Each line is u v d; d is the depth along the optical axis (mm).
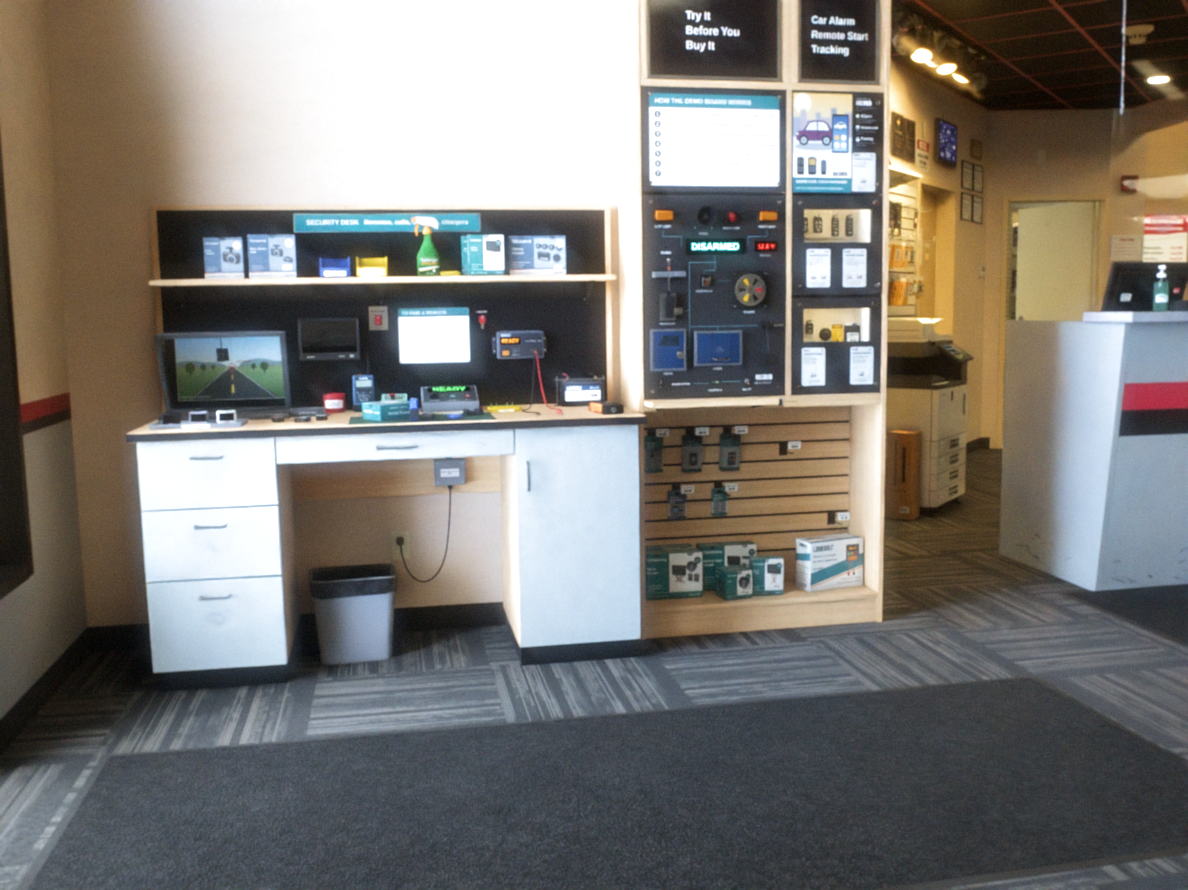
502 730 3305
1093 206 9443
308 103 4053
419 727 3351
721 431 4477
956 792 2826
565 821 2707
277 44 4007
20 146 3545
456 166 4183
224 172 4026
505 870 2471
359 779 2967
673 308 4041
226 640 3654
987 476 8047
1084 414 4807
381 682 3765
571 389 4188
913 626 4322
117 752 3176
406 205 4128
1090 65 7516
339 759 3103
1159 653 3924
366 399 4096
